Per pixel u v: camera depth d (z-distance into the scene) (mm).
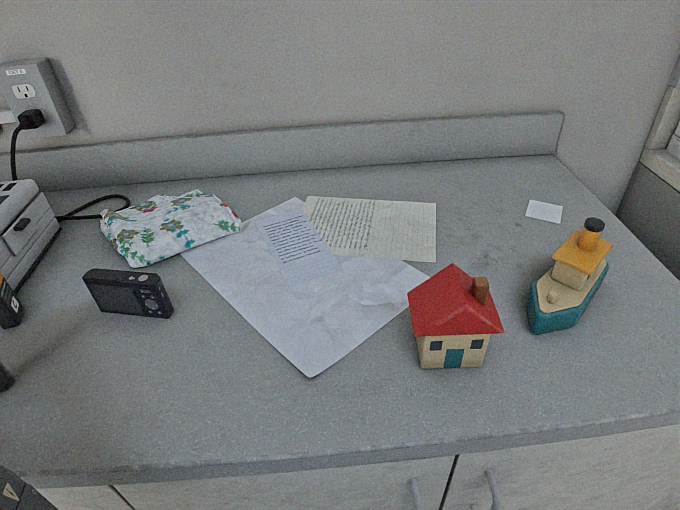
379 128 740
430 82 713
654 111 776
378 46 670
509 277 539
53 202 729
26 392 427
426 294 417
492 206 666
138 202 716
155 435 388
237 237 625
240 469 377
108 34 623
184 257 593
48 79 631
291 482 411
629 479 498
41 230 603
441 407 402
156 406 412
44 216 612
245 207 689
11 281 534
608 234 601
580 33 678
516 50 689
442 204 676
